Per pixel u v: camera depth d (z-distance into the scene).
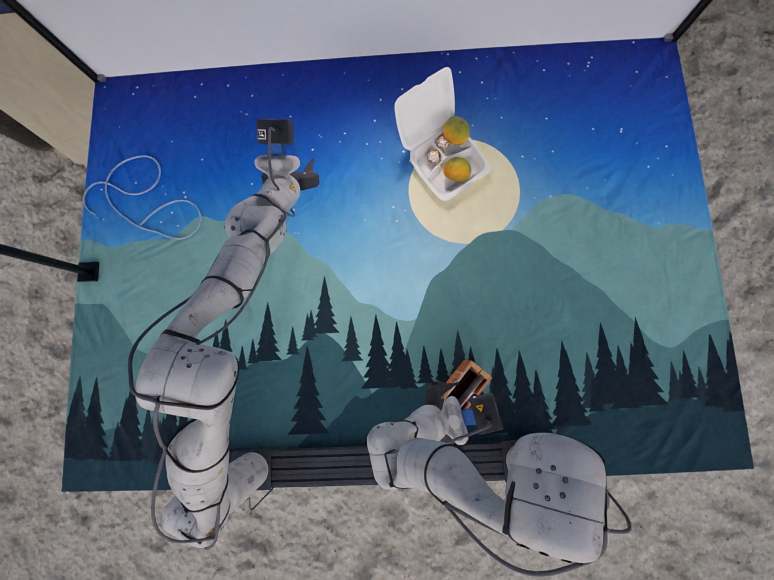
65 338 1.928
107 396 1.114
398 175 1.180
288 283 1.142
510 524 0.372
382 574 1.699
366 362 1.097
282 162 0.787
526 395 1.064
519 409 1.059
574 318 1.091
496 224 1.143
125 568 1.747
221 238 1.173
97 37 1.120
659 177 1.144
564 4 1.084
